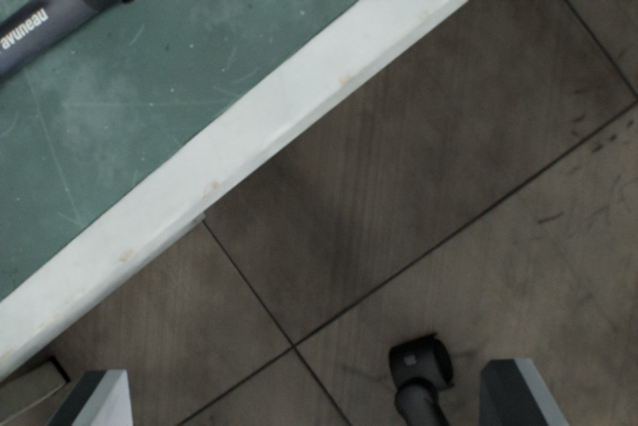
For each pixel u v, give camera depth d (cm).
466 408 111.1
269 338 117.8
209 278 119.1
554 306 105.9
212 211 117.5
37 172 32.5
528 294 106.6
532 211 105.0
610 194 101.9
